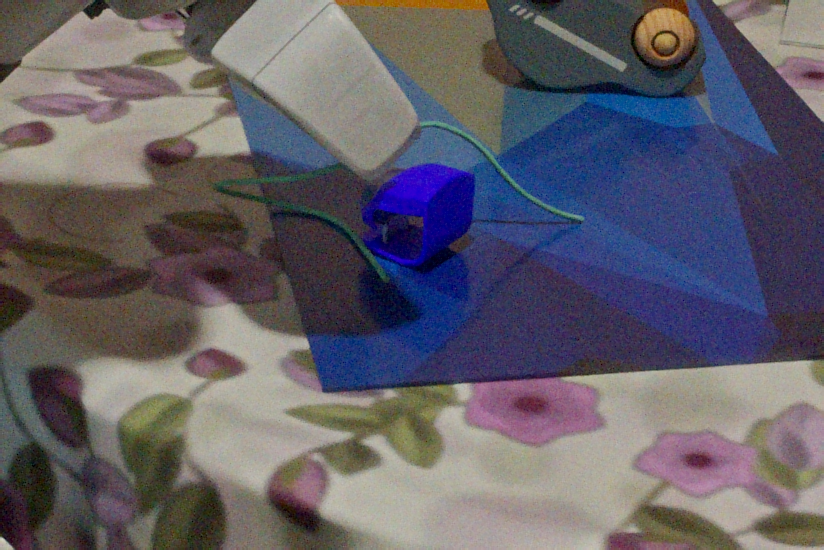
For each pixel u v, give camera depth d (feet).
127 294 3.390
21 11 2.707
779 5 4.702
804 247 3.604
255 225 3.631
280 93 2.999
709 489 2.939
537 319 3.344
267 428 2.986
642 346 3.277
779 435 3.074
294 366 3.204
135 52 4.323
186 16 3.394
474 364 3.210
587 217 3.680
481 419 3.086
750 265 3.537
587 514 2.854
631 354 3.253
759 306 3.407
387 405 3.110
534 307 3.379
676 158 3.917
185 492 2.954
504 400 3.136
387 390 3.150
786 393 3.182
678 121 4.073
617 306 3.391
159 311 3.344
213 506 2.932
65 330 3.194
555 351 3.254
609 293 3.430
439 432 3.048
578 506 2.878
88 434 3.084
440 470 2.944
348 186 3.761
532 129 4.015
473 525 2.780
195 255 3.522
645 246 3.587
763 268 3.528
